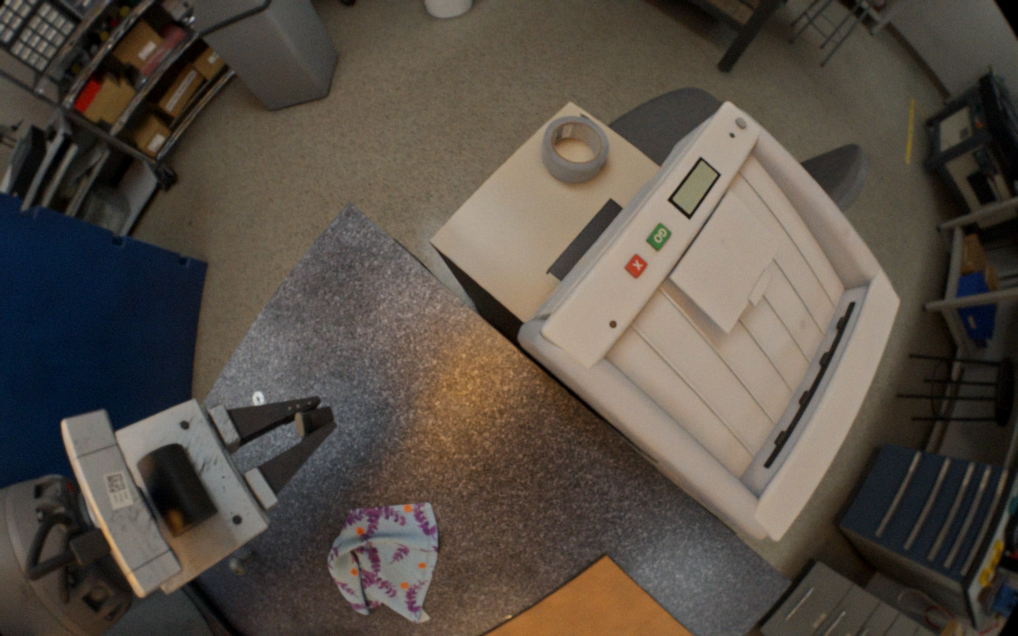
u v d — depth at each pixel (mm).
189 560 124
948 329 1193
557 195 541
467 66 1395
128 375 910
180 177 1401
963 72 998
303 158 1372
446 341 395
